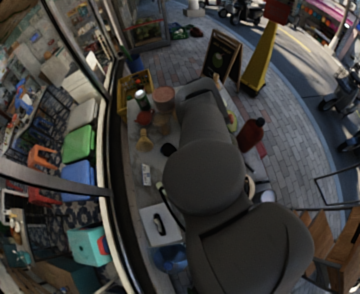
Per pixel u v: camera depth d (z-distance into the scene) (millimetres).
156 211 440
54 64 1565
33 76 1722
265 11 676
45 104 2105
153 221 426
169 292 700
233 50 1000
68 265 656
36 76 1832
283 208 58
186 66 1918
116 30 1660
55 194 1244
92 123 1039
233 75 1445
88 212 1164
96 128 1126
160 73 1887
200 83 230
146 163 584
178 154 110
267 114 1492
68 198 724
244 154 570
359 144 754
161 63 2002
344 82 805
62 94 2088
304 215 786
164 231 438
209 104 180
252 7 2208
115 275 807
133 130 654
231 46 989
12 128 953
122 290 769
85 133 924
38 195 854
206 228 74
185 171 92
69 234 583
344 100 976
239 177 79
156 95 601
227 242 57
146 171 543
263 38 929
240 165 85
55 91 2233
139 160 591
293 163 1228
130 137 640
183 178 89
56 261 633
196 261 52
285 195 1109
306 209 810
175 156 110
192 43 2254
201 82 231
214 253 53
